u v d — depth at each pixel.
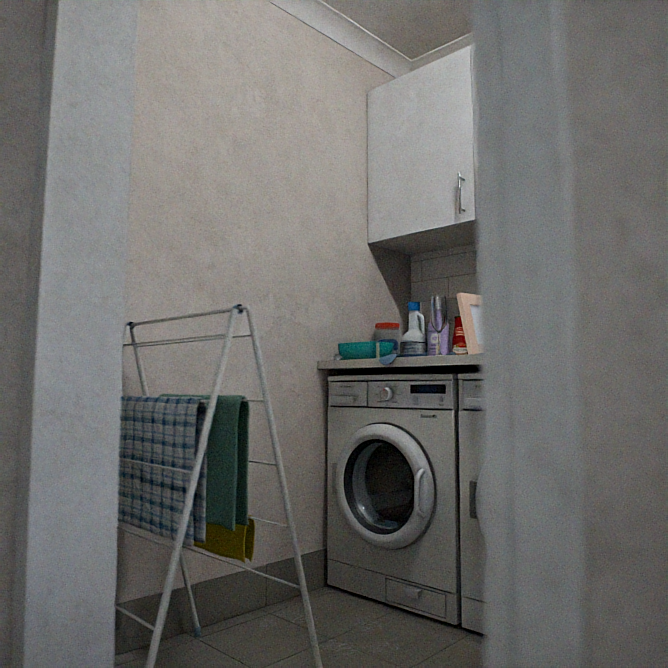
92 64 1.099
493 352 0.394
